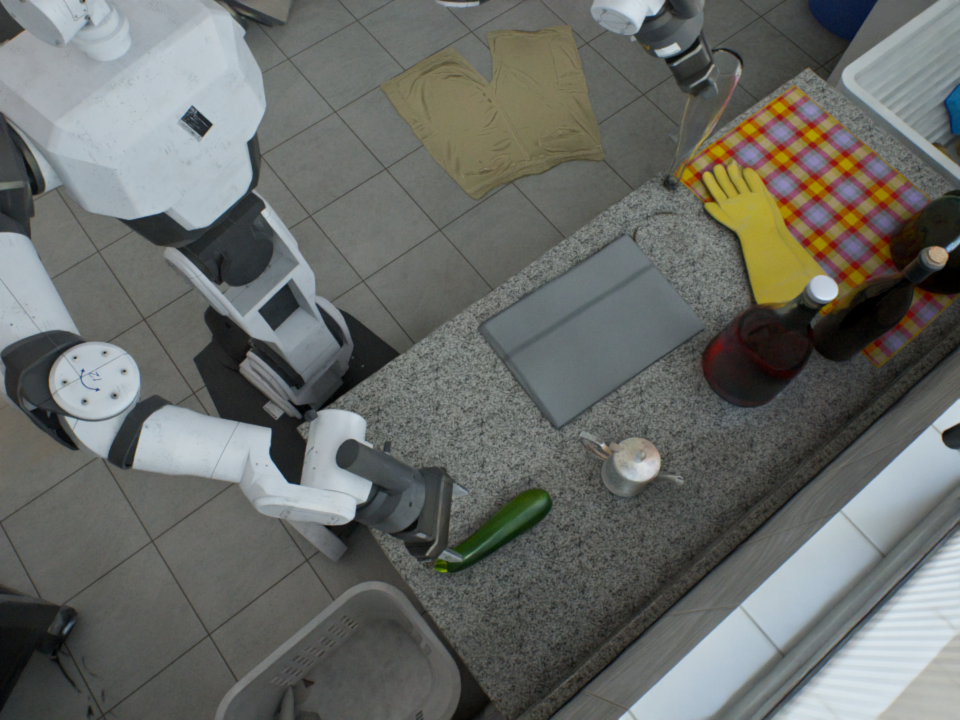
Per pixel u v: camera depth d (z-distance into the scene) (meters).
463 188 2.370
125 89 0.768
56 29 0.683
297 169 2.395
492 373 1.193
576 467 1.135
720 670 0.687
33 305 0.714
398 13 2.660
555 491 1.120
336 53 2.585
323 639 1.851
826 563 0.726
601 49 2.606
